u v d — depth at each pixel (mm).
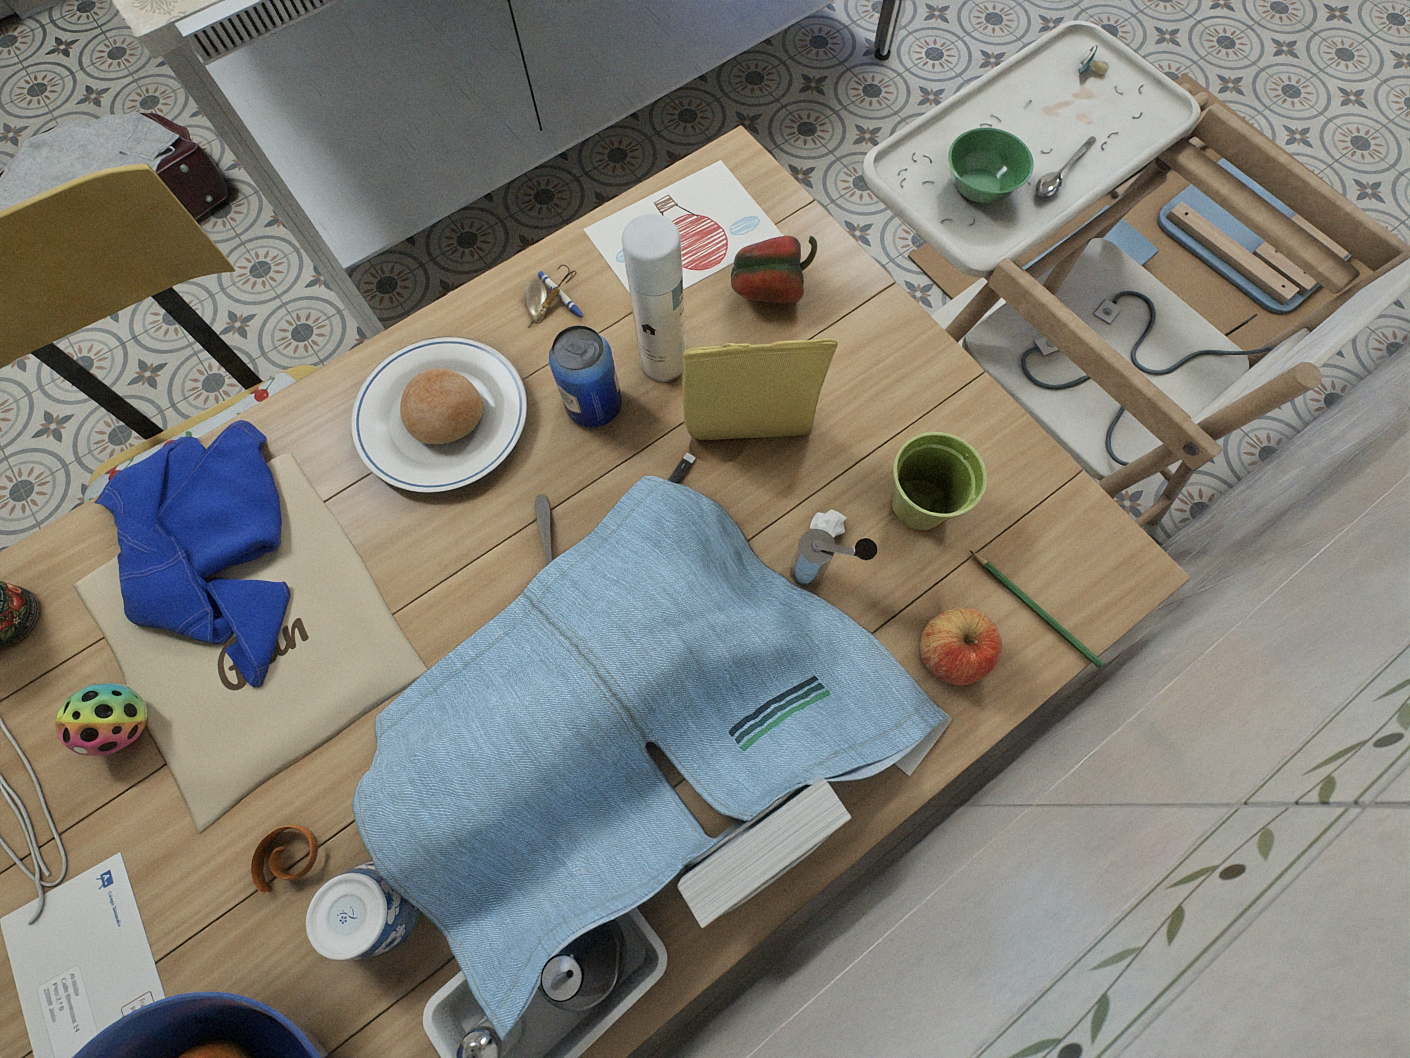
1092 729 688
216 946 711
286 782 759
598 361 784
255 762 757
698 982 701
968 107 1050
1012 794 682
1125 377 874
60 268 982
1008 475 869
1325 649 470
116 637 802
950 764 764
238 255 1888
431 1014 666
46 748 771
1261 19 2153
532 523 851
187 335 1811
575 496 861
